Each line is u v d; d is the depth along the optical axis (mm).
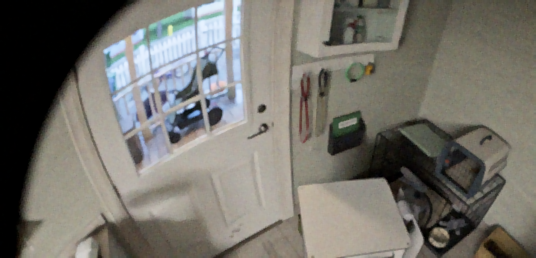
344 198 1373
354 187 1422
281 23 992
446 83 2009
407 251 1557
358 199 1382
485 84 1746
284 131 1640
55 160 512
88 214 899
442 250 2392
